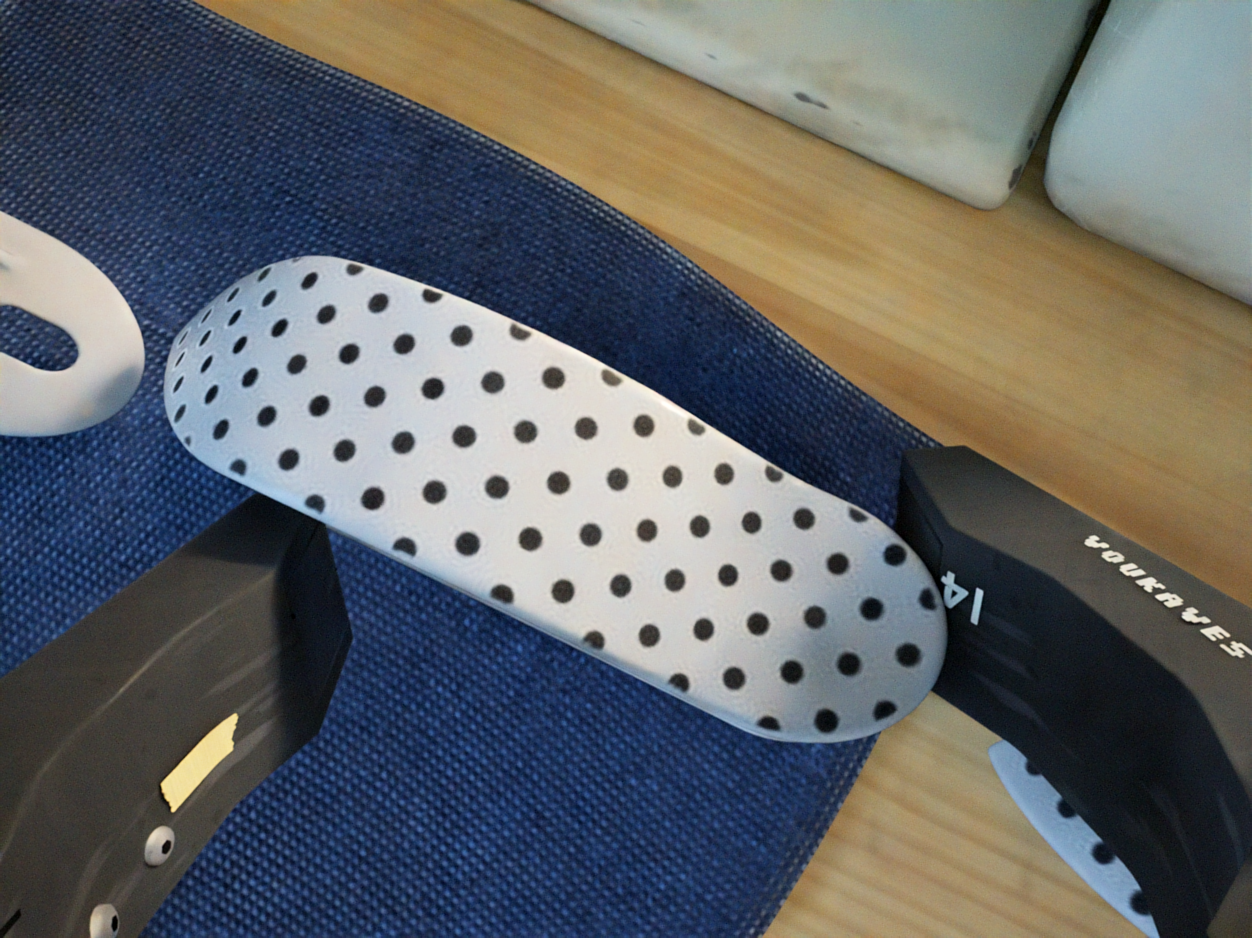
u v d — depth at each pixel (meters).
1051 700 0.106
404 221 0.165
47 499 0.154
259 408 0.117
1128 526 0.158
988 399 0.162
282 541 0.118
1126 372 0.164
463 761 0.147
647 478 0.115
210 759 0.108
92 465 0.155
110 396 0.149
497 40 0.175
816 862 0.146
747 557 0.120
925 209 0.169
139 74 0.169
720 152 0.171
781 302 0.165
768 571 0.120
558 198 0.166
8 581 0.150
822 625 0.118
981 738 0.150
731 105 0.173
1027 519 0.112
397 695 0.149
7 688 0.095
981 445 0.160
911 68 0.159
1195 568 0.157
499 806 0.145
